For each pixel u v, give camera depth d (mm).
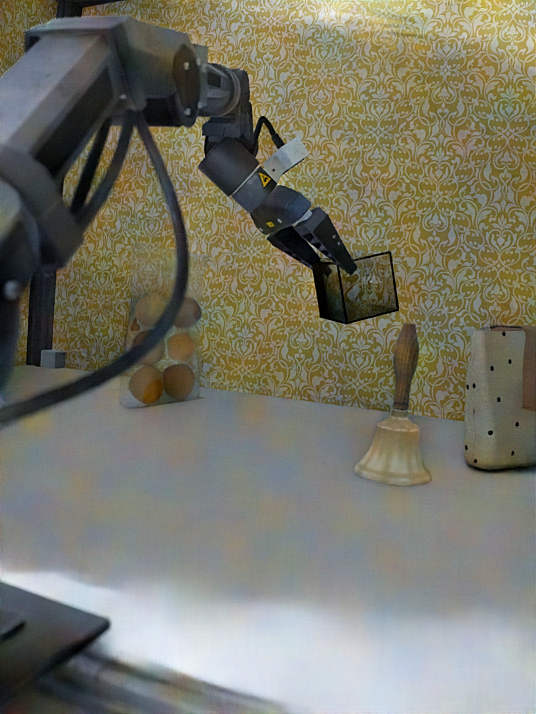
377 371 1048
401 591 353
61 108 267
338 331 1068
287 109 1082
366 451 726
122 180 1207
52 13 1196
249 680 253
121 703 216
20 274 220
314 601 334
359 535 444
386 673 266
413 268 1019
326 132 1060
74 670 219
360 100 1036
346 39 1039
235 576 358
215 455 649
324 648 285
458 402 1003
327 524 463
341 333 1067
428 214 1007
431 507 523
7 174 221
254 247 1115
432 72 992
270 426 833
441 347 1009
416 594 350
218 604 321
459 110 980
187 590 334
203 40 1134
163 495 499
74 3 1202
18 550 361
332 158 1058
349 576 371
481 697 249
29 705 218
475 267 985
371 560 398
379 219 1035
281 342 1105
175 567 363
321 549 412
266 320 1113
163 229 1179
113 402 913
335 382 1074
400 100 1013
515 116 950
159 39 358
